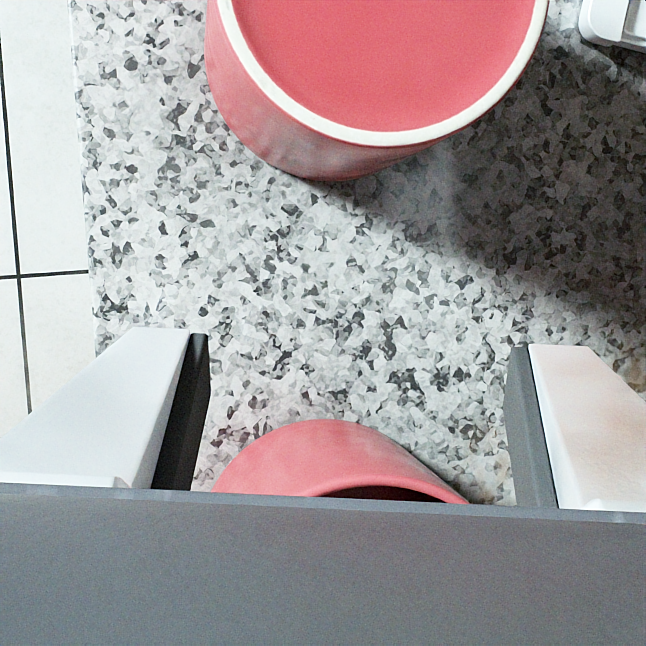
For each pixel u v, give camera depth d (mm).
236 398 347
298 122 249
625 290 362
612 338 362
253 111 277
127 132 339
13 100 1204
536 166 356
